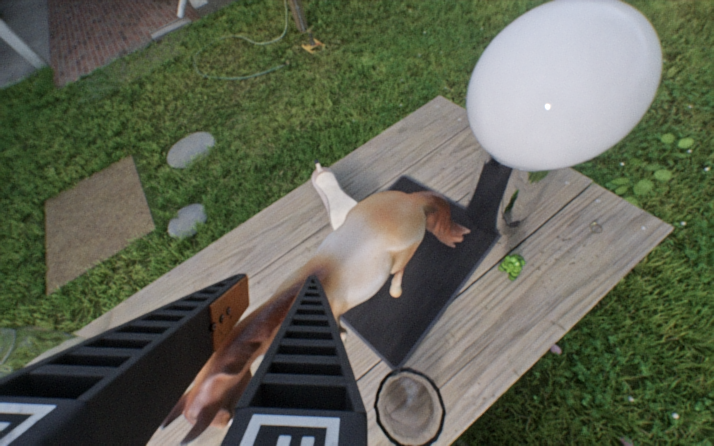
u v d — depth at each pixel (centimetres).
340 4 300.1
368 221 18.3
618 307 111.8
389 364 47.6
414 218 19.1
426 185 65.9
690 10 195.9
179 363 9.6
